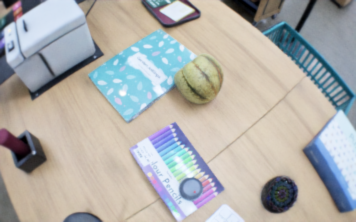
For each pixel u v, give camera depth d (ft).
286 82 1.594
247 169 1.287
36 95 1.441
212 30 1.795
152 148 1.233
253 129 1.406
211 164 1.297
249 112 1.460
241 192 1.223
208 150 1.335
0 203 3.544
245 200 1.201
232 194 1.218
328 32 6.637
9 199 3.638
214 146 1.347
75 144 1.311
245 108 1.472
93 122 1.384
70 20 1.217
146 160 1.200
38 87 1.437
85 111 1.416
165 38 1.664
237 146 1.352
